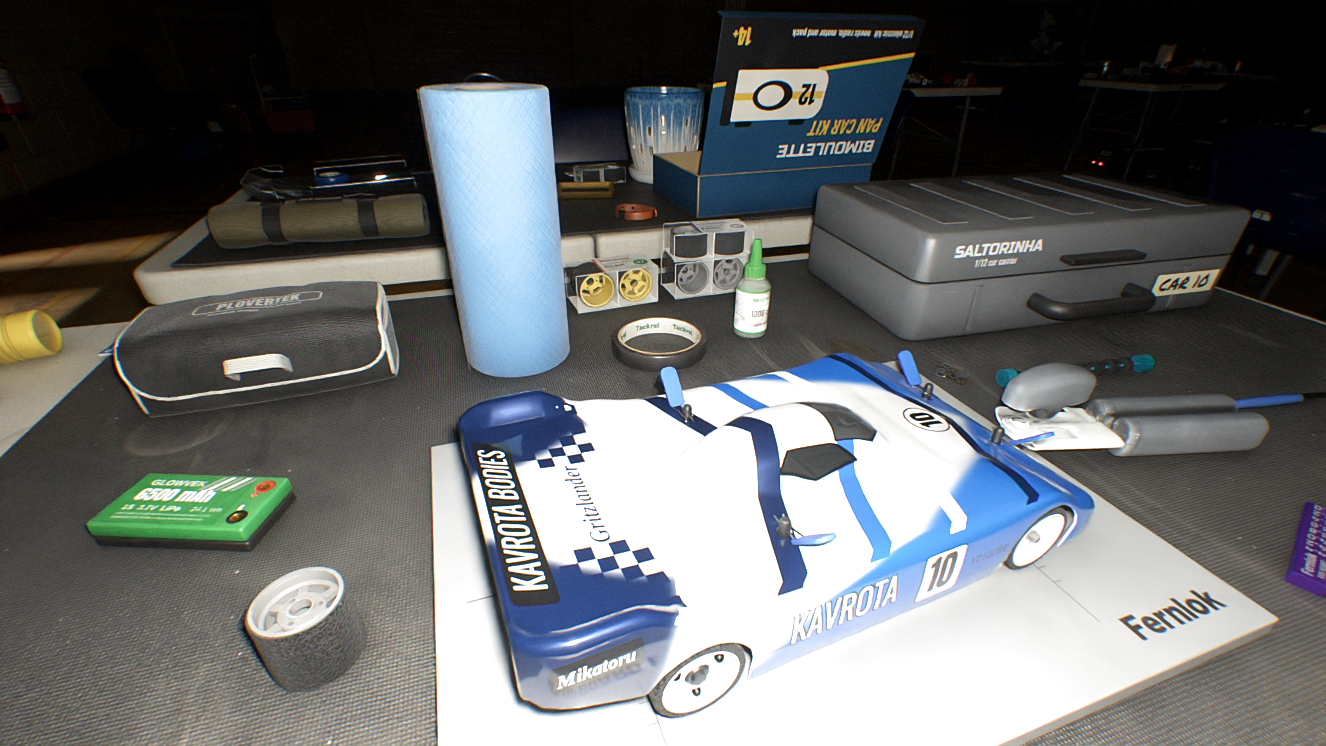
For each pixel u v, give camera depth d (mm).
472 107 409
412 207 837
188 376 444
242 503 353
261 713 262
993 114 9034
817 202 710
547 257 487
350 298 498
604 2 10544
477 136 418
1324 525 364
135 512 345
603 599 230
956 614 296
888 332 606
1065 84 6088
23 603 312
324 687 273
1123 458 427
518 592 225
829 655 276
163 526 336
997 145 6409
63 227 3487
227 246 804
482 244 458
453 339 585
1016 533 293
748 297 568
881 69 921
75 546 347
